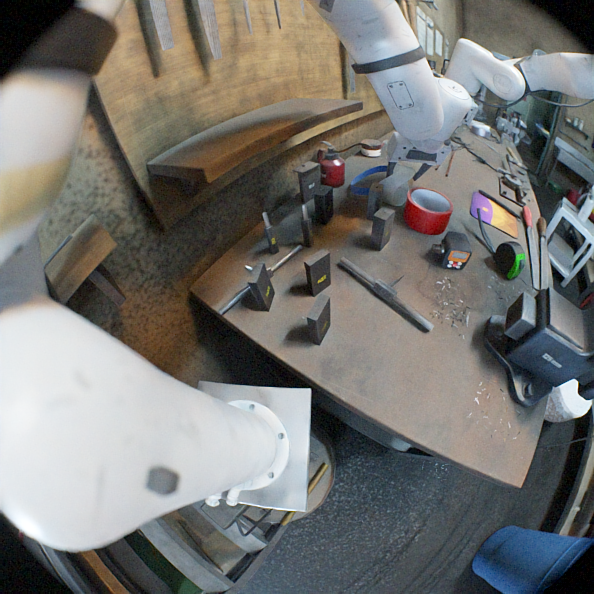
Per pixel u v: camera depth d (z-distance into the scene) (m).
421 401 0.284
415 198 0.486
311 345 0.352
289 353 0.348
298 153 0.542
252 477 0.191
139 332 0.396
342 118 0.550
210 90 0.249
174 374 0.532
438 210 0.484
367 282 0.407
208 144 0.228
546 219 1.749
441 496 0.723
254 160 0.408
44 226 0.168
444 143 0.309
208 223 0.436
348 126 0.649
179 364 0.535
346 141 0.687
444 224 0.438
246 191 0.476
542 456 0.652
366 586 0.474
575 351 0.166
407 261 0.425
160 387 0.082
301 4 0.193
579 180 1.732
